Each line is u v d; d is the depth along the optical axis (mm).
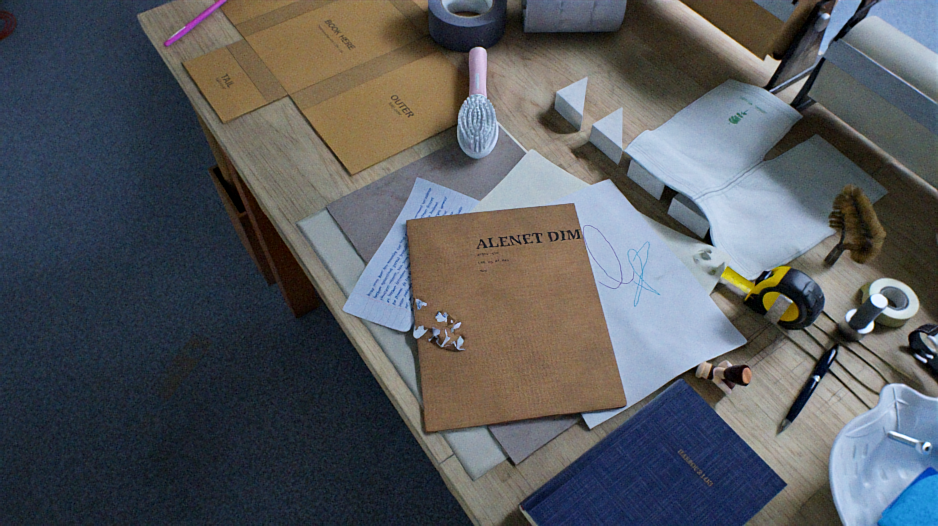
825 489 689
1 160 2115
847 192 803
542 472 698
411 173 916
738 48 1066
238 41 1066
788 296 742
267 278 1834
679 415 709
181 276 1880
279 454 1606
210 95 998
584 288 807
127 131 2184
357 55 1048
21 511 1529
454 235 849
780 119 959
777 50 952
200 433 1633
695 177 872
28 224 1977
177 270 1891
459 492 687
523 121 975
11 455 1600
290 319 1807
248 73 1025
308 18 1097
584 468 678
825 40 2449
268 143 949
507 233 851
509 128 967
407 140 949
